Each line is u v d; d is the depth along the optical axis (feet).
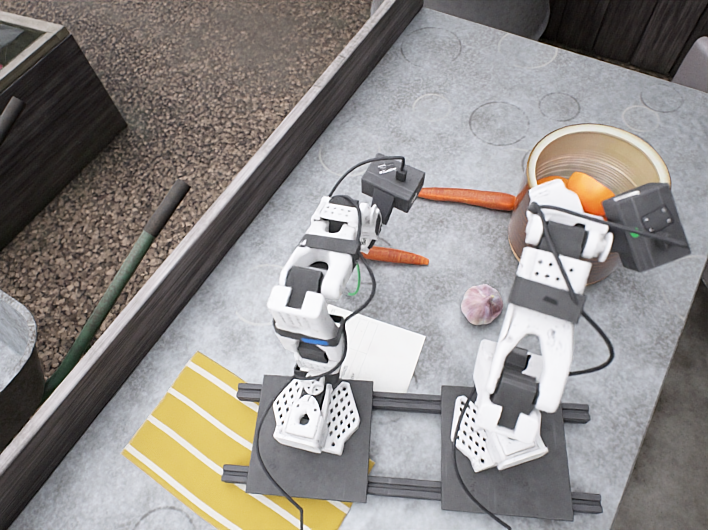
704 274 4.414
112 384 2.417
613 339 2.392
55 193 6.740
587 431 2.217
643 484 4.628
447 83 3.236
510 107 3.100
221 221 2.608
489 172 2.892
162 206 4.084
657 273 2.526
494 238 2.693
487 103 3.130
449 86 3.222
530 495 2.033
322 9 8.085
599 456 2.167
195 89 7.492
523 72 3.224
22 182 6.279
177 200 4.112
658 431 4.822
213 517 2.180
